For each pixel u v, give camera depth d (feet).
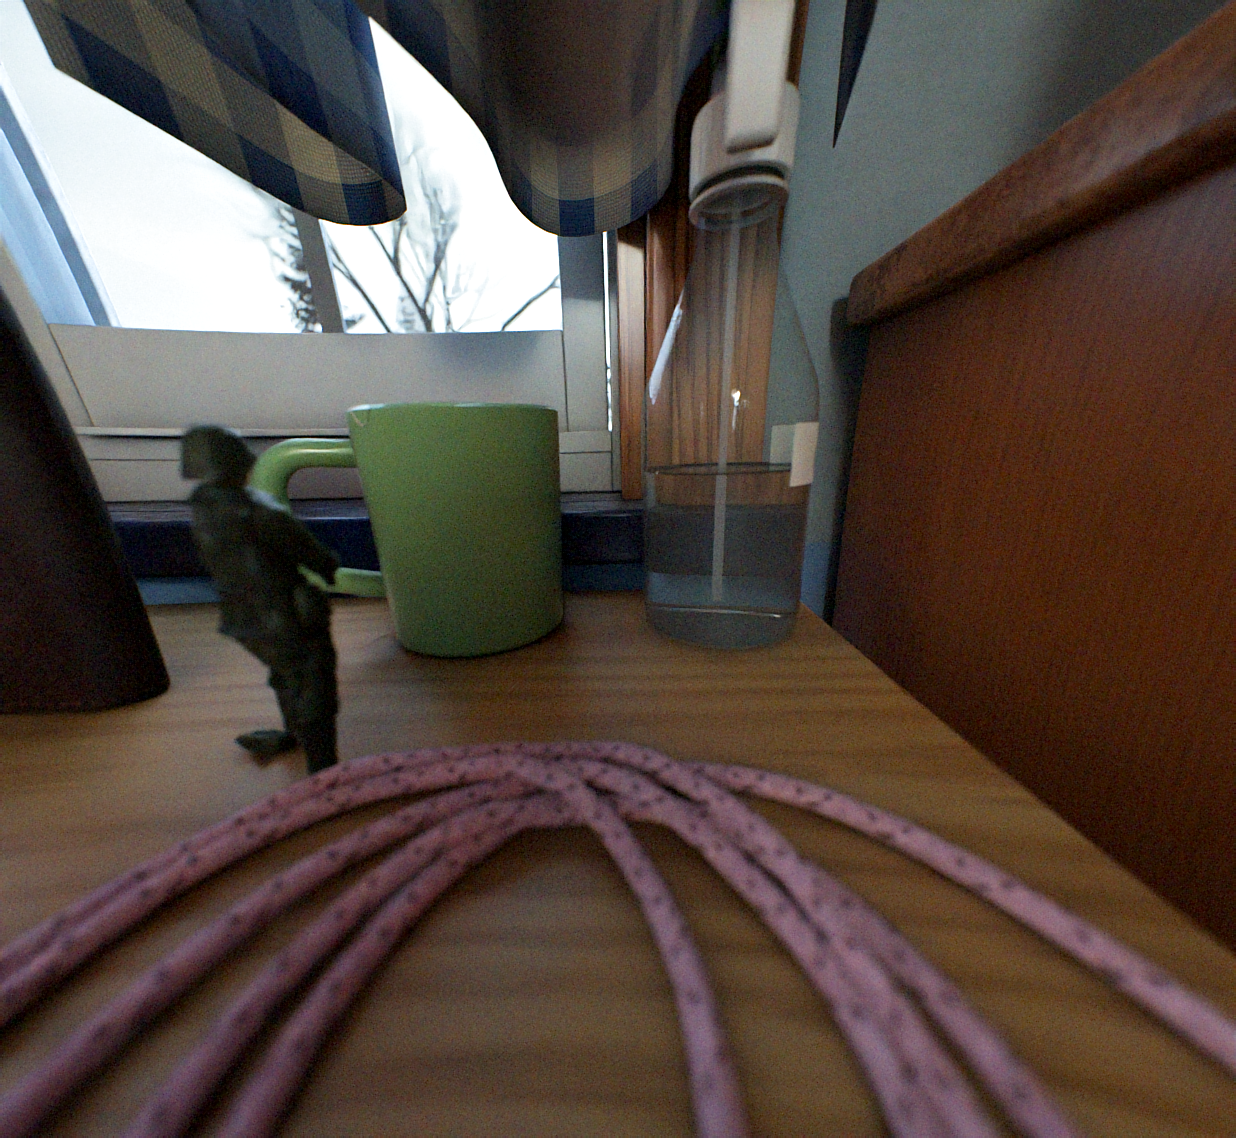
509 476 0.555
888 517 0.793
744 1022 0.236
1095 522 0.479
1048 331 0.526
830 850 0.320
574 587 1.048
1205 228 0.418
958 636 0.649
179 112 0.637
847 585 0.933
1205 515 0.407
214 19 0.496
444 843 0.304
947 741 0.427
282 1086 0.217
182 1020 0.256
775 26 0.393
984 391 0.601
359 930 0.284
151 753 0.459
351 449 0.592
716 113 0.497
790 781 0.356
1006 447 0.570
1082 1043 0.238
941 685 0.686
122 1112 0.230
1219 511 0.400
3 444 0.464
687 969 0.239
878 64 0.796
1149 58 0.802
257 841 0.335
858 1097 0.216
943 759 0.405
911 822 0.343
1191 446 0.415
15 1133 0.222
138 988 0.253
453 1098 0.218
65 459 0.487
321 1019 0.234
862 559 0.876
